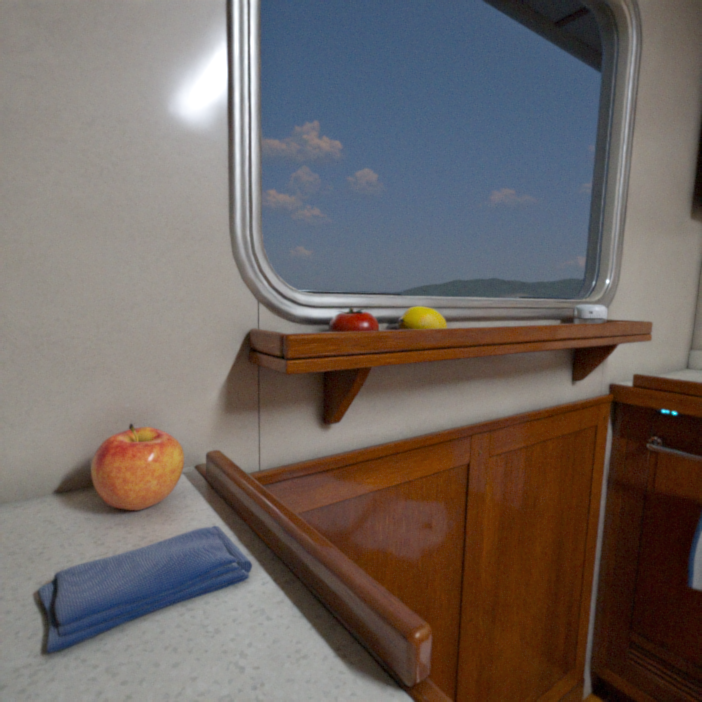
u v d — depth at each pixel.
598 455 1.114
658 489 1.092
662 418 1.073
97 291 0.458
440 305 0.737
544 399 0.963
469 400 0.819
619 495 1.162
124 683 0.235
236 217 0.527
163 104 0.473
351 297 0.636
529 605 1.015
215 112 0.504
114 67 0.444
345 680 0.240
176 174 0.488
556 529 1.046
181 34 0.475
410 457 0.733
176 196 0.491
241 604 0.297
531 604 1.020
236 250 0.532
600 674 1.230
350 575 0.276
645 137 1.088
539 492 0.984
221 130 0.511
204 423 0.538
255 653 0.257
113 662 0.249
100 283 0.459
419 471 0.749
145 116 0.465
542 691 1.098
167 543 0.341
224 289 0.534
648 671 1.137
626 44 1.008
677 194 1.230
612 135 1.044
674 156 1.192
